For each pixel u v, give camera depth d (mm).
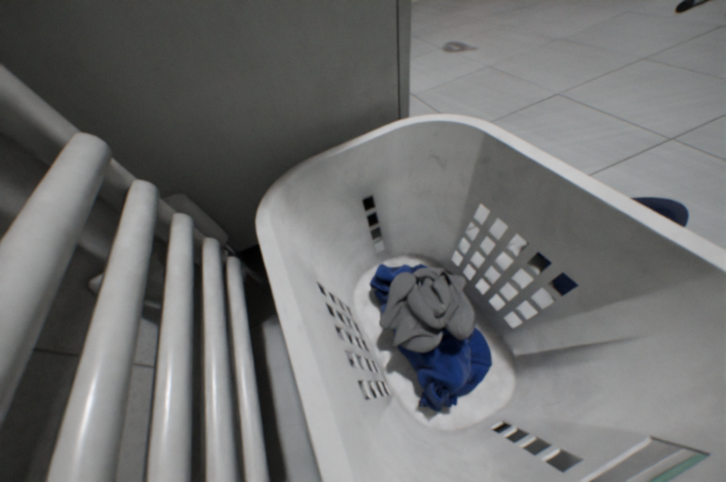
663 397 172
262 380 401
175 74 228
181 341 168
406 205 395
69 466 93
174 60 221
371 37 264
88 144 167
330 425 142
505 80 792
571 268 236
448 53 988
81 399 106
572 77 733
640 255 184
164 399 143
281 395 383
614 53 766
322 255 358
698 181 462
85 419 103
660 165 498
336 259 394
